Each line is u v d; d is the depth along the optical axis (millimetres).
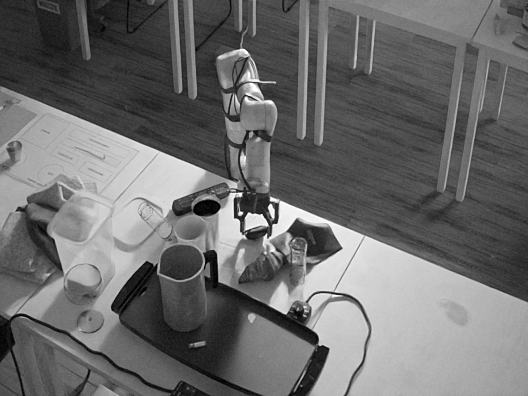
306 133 3949
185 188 2485
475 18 3246
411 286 2190
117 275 2224
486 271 3279
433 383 1956
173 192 2472
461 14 3267
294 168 3759
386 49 4508
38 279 2184
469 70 4363
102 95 4195
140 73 4339
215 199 2237
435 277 2213
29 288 2185
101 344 2049
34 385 2343
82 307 2138
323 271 2234
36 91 4233
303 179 3702
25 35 4660
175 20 3952
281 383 1899
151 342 1981
